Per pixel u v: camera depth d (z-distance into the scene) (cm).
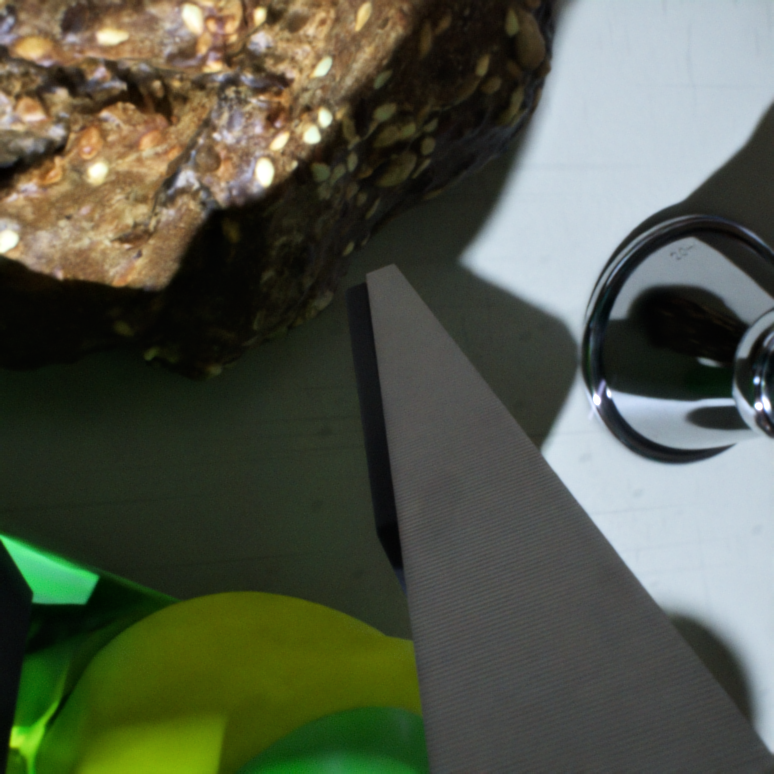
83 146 22.5
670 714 7.8
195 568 28.6
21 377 26.6
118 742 19.4
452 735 8.2
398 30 24.5
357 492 29.6
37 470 27.0
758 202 32.1
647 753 7.6
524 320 30.4
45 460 27.1
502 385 30.5
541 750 7.9
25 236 23.5
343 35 23.6
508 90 26.7
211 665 19.6
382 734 18.1
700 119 31.2
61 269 24.0
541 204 30.1
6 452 26.8
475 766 8.0
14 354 25.4
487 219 29.7
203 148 23.6
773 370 28.2
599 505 31.9
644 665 8.1
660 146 30.9
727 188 31.7
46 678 22.0
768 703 34.6
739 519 33.4
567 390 31.1
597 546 9.1
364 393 11.8
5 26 21.7
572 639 8.5
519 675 8.4
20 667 13.4
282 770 18.2
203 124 23.3
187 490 28.2
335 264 26.9
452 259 29.5
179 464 28.1
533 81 27.2
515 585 9.1
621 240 30.9
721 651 33.8
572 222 30.4
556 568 9.1
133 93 22.7
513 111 26.8
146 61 22.6
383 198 26.8
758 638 34.2
